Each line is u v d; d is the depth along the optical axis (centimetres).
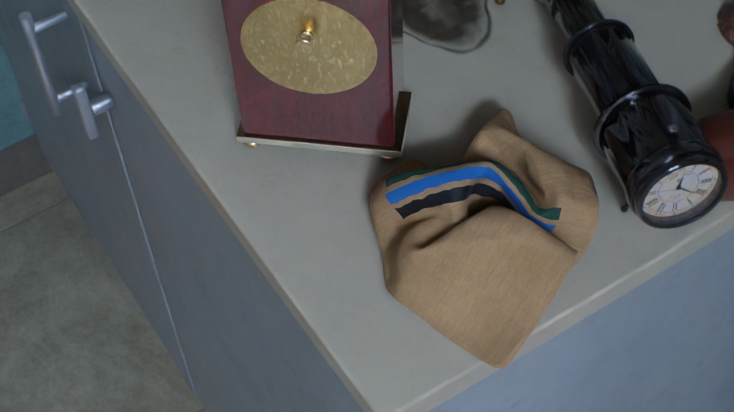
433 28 100.1
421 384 80.9
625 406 106.7
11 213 198.7
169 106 96.1
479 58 98.1
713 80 96.0
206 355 142.4
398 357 82.1
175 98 96.6
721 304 102.3
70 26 118.8
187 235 115.8
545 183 83.4
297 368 100.7
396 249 83.5
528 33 99.6
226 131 94.4
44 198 200.3
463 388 82.8
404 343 82.8
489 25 100.1
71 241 194.9
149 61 99.1
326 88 86.6
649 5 101.2
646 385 105.9
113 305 187.5
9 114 189.6
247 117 90.4
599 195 89.6
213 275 113.8
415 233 82.7
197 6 102.7
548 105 94.9
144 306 172.7
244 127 91.4
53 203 199.6
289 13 81.1
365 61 83.8
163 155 107.6
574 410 99.9
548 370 90.5
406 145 93.0
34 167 200.6
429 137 93.4
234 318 114.9
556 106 94.8
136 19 102.1
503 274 81.6
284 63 85.1
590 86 89.3
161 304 153.1
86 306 187.5
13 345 183.7
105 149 135.6
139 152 117.5
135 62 99.1
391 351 82.4
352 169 91.8
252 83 87.3
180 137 94.2
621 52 89.0
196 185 101.2
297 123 90.1
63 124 157.4
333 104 87.8
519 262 81.0
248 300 105.0
